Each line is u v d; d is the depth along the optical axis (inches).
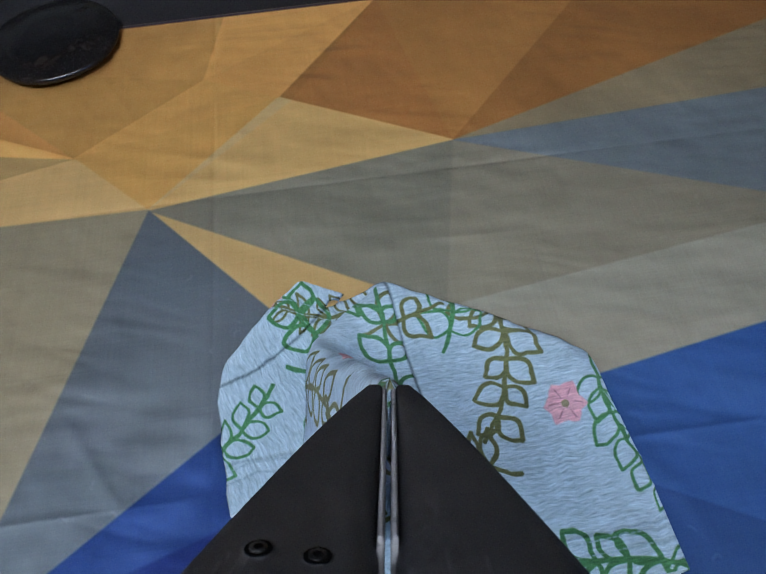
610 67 18.46
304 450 5.56
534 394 13.00
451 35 19.50
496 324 13.78
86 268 15.53
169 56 19.55
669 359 13.64
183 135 17.75
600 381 13.08
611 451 12.42
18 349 14.44
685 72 18.22
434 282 14.90
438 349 13.62
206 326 14.54
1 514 12.53
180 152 17.42
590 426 12.66
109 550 12.09
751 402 13.07
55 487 12.76
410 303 14.05
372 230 15.76
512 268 15.01
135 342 14.40
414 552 4.22
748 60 18.37
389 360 13.43
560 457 12.41
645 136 17.00
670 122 17.23
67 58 19.00
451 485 4.97
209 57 19.44
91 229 16.15
